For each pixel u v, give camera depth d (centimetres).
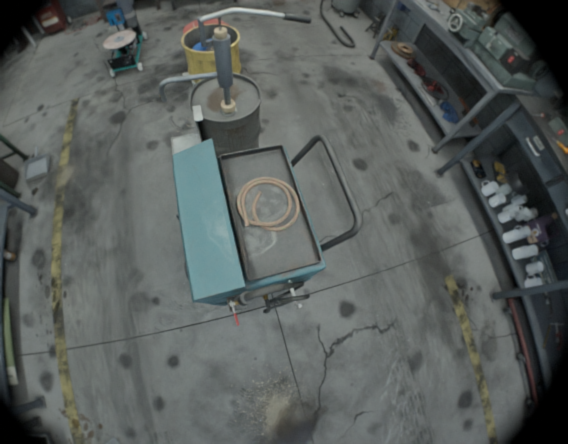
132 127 181.1
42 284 133.6
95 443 104.4
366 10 276.9
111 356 124.3
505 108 157.1
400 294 149.8
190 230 65.4
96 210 154.7
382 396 127.2
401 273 154.9
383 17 235.3
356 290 149.0
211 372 127.0
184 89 199.0
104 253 145.0
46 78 201.9
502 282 157.4
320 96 206.4
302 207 75.7
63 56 216.0
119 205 157.2
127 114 185.8
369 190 175.3
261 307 142.4
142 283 140.9
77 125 179.7
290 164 83.1
